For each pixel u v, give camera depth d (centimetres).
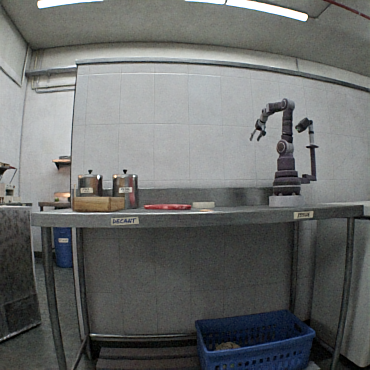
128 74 157.9
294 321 130.8
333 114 174.8
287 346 107.7
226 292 159.9
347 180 174.0
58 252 363.9
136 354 135.9
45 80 426.6
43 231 91.4
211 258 159.6
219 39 445.6
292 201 115.1
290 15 339.6
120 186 135.5
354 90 179.0
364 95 180.4
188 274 157.5
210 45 465.6
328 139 173.1
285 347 107.6
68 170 427.0
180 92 161.3
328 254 143.1
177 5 349.2
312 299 167.1
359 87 178.7
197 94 162.6
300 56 480.7
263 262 163.5
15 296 157.5
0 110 335.0
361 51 414.2
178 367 124.0
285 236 165.9
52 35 390.8
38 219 88.9
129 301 152.6
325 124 173.3
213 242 160.1
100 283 151.0
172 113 160.2
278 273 164.5
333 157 173.0
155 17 378.2
